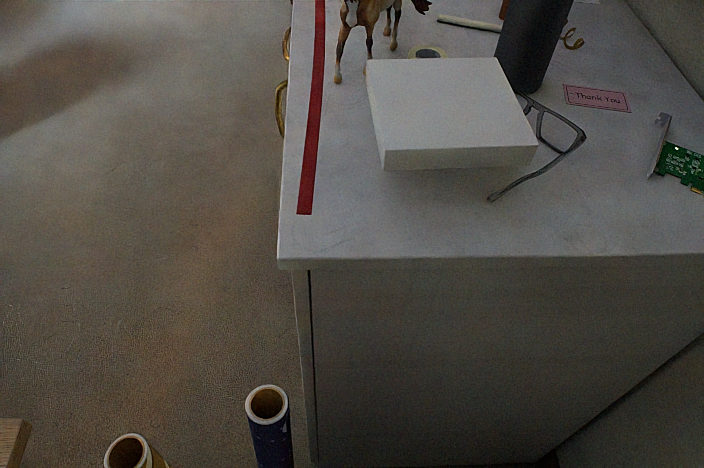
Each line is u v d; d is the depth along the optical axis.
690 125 0.636
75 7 2.520
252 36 2.390
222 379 1.333
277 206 1.721
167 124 1.971
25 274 1.518
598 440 0.978
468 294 0.571
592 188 0.559
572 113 0.643
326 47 0.720
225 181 1.787
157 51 2.289
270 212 1.703
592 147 0.603
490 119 0.494
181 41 2.346
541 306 0.600
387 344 0.667
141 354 1.370
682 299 0.600
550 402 0.876
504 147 0.471
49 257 1.560
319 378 0.751
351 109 0.633
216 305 1.473
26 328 1.406
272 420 0.513
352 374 0.743
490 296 0.577
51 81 2.127
